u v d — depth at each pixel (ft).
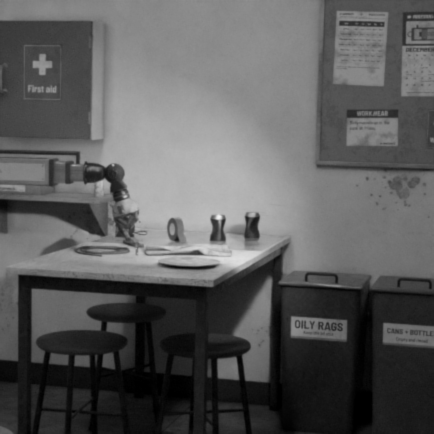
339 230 15.132
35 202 16.237
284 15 15.056
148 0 15.523
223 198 15.507
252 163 15.356
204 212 15.596
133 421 14.672
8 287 16.472
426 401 13.898
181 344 12.400
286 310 14.219
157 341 15.950
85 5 15.765
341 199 15.086
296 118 15.142
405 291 13.765
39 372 16.455
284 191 15.277
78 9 15.797
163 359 15.952
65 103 15.382
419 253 14.884
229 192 15.477
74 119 15.370
